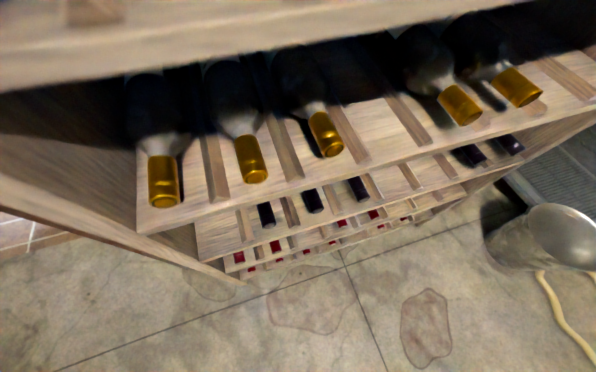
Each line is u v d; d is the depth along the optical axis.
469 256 1.038
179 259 0.404
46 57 0.106
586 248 0.874
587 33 0.443
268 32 0.124
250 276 0.827
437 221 1.113
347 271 0.995
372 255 1.030
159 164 0.254
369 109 0.374
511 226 0.933
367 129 0.353
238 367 0.832
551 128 0.526
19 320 0.891
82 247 1.019
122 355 0.844
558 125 0.514
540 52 0.430
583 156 1.163
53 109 0.205
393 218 0.724
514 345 0.888
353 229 0.705
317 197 0.468
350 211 0.511
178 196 0.252
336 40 0.463
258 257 0.648
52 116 0.202
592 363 0.870
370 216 0.681
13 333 0.872
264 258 0.658
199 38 0.117
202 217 0.291
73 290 0.940
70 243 1.026
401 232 1.083
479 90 0.401
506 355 0.872
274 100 0.376
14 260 0.991
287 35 0.129
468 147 0.544
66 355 0.844
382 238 1.067
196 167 0.314
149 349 0.853
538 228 1.000
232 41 0.123
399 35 0.365
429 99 0.388
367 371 0.836
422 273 0.998
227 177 0.308
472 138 0.350
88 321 0.891
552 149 1.153
